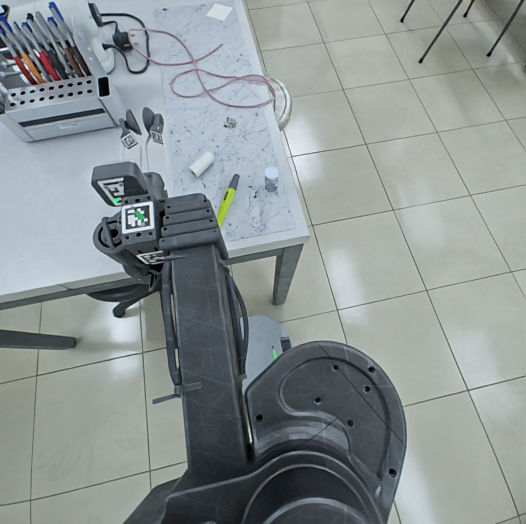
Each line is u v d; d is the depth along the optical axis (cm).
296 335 122.5
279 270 75.7
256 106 66.0
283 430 20.5
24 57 53.7
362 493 17.7
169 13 77.3
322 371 22.4
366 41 188.0
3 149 61.2
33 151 61.1
